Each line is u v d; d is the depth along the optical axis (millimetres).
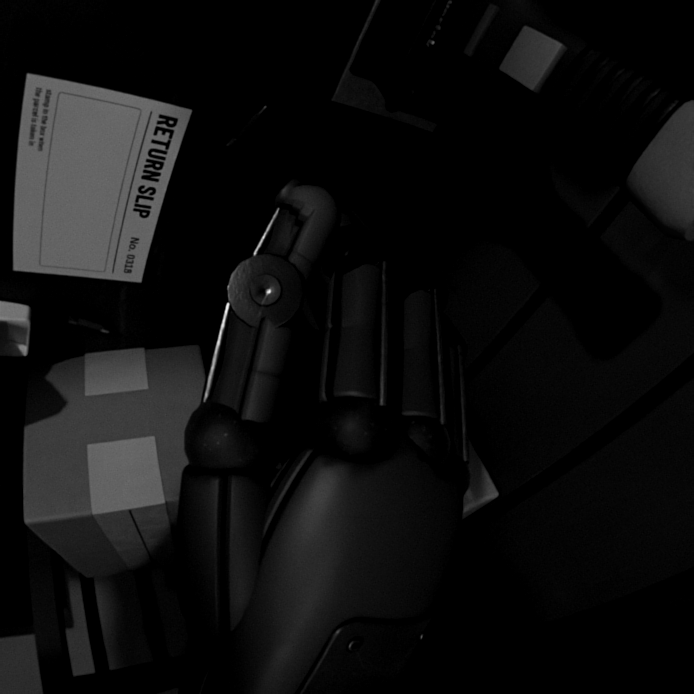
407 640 77
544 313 279
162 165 220
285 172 256
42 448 251
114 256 252
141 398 300
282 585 66
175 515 282
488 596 316
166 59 177
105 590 1197
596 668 229
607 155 126
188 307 314
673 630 190
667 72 190
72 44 153
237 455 74
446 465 90
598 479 243
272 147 239
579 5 216
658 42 190
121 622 1154
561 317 268
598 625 233
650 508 213
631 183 119
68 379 289
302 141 243
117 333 306
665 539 203
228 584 66
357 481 70
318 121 236
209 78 193
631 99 115
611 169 128
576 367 259
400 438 80
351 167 270
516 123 275
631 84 114
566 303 264
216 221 265
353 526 68
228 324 81
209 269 294
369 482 71
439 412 89
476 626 325
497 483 314
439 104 189
